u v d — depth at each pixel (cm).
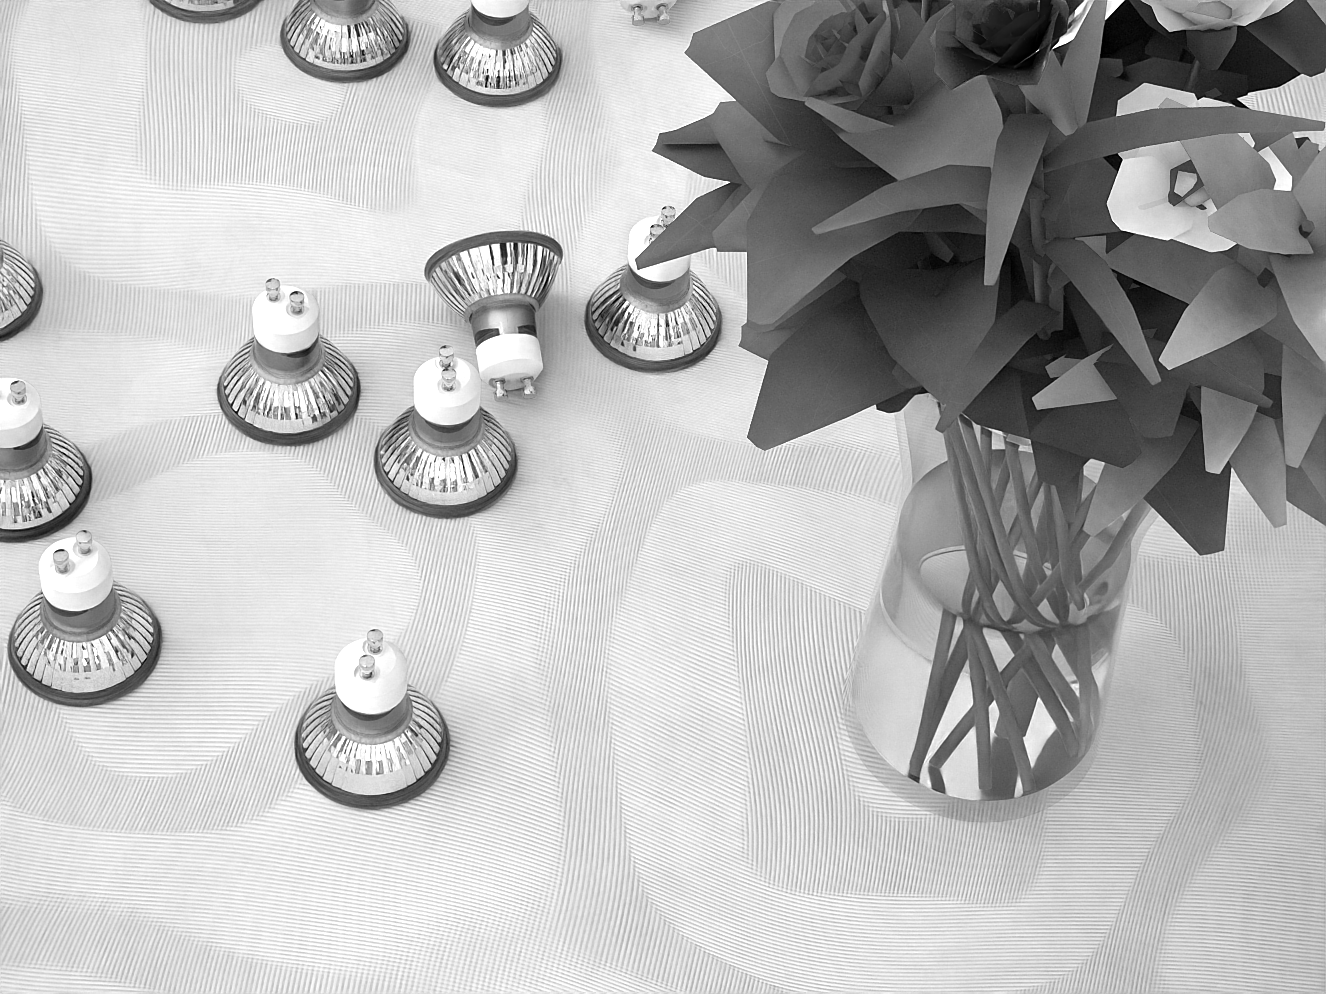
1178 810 101.6
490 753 101.2
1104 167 73.3
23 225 114.3
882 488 109.2
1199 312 71.0
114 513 106.3
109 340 111.1
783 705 103.2
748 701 103.2
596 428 110.0
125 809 99.0
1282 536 109.0
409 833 99.1
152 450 108.1
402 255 114.6
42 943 95.8
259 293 113.0
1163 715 103.9
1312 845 101.1
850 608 105.8
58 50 120.1
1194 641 105.9
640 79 121.2
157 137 117.5
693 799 100.6
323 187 116.5
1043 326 74.1
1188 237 71.3
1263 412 77.4
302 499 107.2
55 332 111.2
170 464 107.8
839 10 73.2
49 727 100.7
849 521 108.2
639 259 85.9
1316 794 102.3
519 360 109.0
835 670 104.2
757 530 107.7
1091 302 68.3
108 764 100.0
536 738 101.7
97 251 113.7
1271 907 99.5
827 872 99.2
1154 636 105.9
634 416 110.5
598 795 100.5
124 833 98.4
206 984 95.3
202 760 100.3
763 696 103.3
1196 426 80.3
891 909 98.5
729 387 111.6
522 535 106.9
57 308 111.9
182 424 108.9
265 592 104.7
